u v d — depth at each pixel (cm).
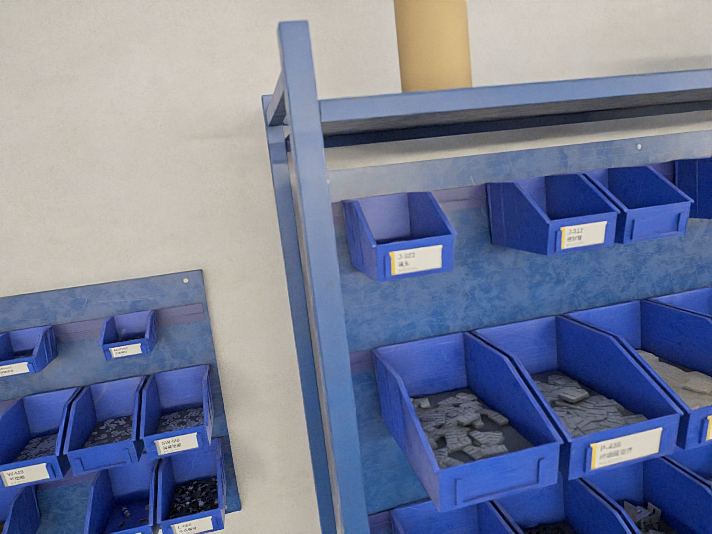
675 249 117.9
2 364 108.5
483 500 77.4
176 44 121.4
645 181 99.8
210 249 129.9
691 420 82.9
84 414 118.6
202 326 130.1
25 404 122.3
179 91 123.0
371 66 132.1
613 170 107.9
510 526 104.2
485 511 110.0
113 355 113.5
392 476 110.3
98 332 124.6
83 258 123.7
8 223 119.1
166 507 119.8
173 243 127.7
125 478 130.1
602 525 106.1
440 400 104.9
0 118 115.7
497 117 126.7
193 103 124.1
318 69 129.3
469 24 136.2
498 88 74.8
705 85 82.4
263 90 127.2
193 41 122.1
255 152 128.9
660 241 116.6
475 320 109.2
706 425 83.5
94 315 124.1
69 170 120.3
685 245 118.3
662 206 89.6
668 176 114.4
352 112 70.7
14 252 120.2
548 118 138.2
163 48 120.9
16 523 115.6
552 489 118.4
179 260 128.7
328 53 129.3
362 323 103.8
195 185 126.9
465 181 104.2
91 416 123.0
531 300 111.5
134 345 113.8
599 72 146.5
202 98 124.4
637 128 151.8
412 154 137.9
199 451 133.3
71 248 122.8
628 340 117.0
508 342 110.3
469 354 106.0
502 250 108.3
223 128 126.4
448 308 107.5
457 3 79.3
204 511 114.6
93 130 120.2
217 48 123.5
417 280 105.0
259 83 126.7
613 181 108.4
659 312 111.1
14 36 114.0
